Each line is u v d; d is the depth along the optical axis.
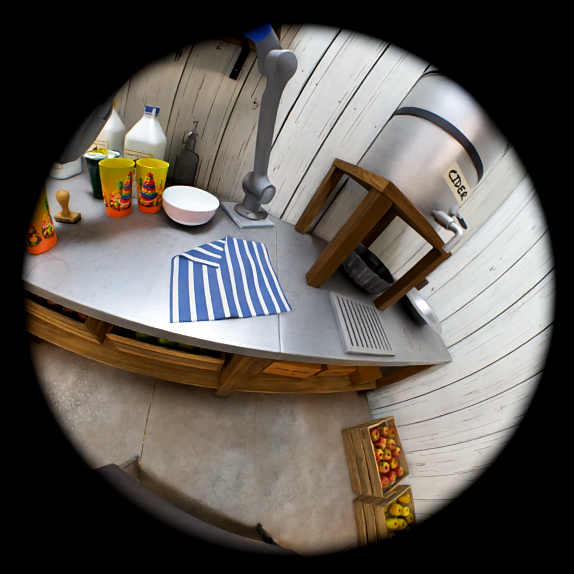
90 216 0.252
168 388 0.690
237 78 0.317
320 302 0.463
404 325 0.660
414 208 0.315
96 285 0.197
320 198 0.605
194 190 0.419
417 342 0.628
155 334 0.235
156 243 0.315
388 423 0.940
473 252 0.781
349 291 0.590
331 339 0.391
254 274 0.398
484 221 0.705
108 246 0.245
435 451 0.622
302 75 0.324
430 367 0.881
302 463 0.723
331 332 0.407
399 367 1.086
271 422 0.824
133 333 0.566
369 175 0.335
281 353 0.308
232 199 0.628
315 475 0.694
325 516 0.528
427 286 1.059
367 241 0.764
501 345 0.537
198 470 0.512
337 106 0.401
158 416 0.584
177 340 0.252
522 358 0.418
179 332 0.237
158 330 0.226
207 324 0.270
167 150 0.449
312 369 0.786
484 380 0.565
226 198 0.610
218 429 0.683
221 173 0.550
